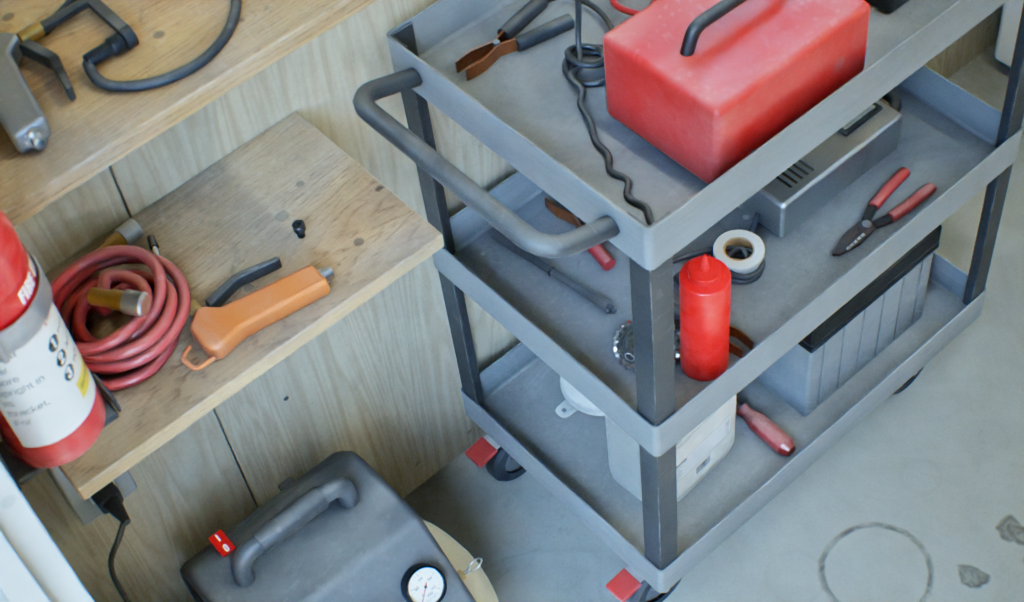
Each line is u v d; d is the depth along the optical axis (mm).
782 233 1821
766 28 1426
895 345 2107
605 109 1540
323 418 1930
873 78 1482
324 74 1575
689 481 1961
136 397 1353
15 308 975
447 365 2057
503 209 1382
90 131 1112
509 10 1654
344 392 1929
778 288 1781
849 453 2156
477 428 2208
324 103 1601
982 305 2107
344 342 1868
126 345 1332
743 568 2056
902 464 2135
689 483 1965
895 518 2081
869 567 2037
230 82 1147
